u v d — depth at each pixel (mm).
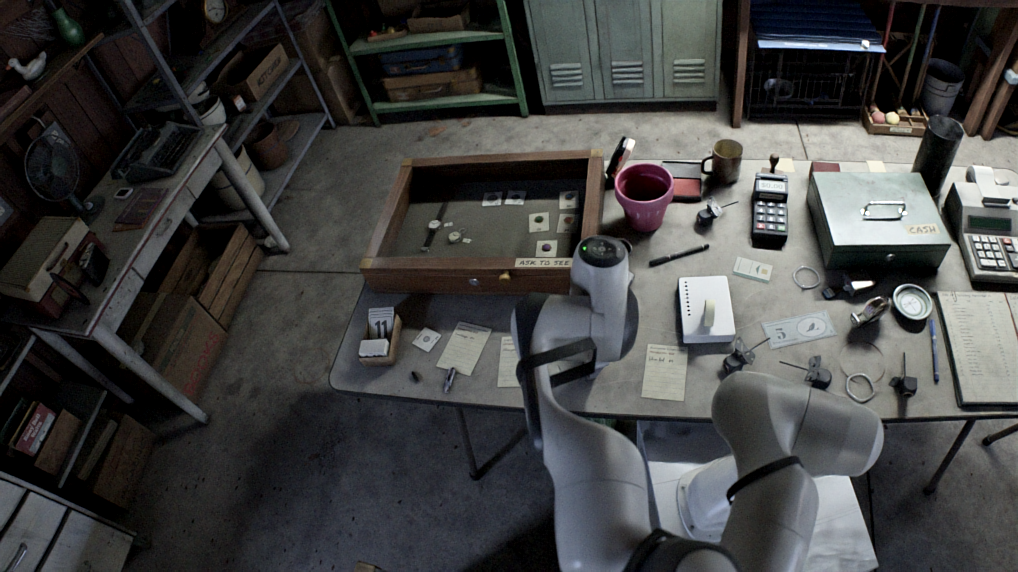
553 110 2963
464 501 1753
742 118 2709
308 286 2511
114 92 2225
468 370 1209
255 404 2140
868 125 2463
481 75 3037
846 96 2679
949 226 1191
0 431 1572
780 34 2236
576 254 806
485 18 2784
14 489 1261
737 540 577
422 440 1922
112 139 2294
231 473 1950
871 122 2426
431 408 1999
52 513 1367
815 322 1116
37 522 1316
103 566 1521
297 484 1884
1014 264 1036
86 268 1579
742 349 1116
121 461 1903
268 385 2191
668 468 1049
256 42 2954
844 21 2249
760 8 2406
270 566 1690
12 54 1741
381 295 1396
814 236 1261
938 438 1528
